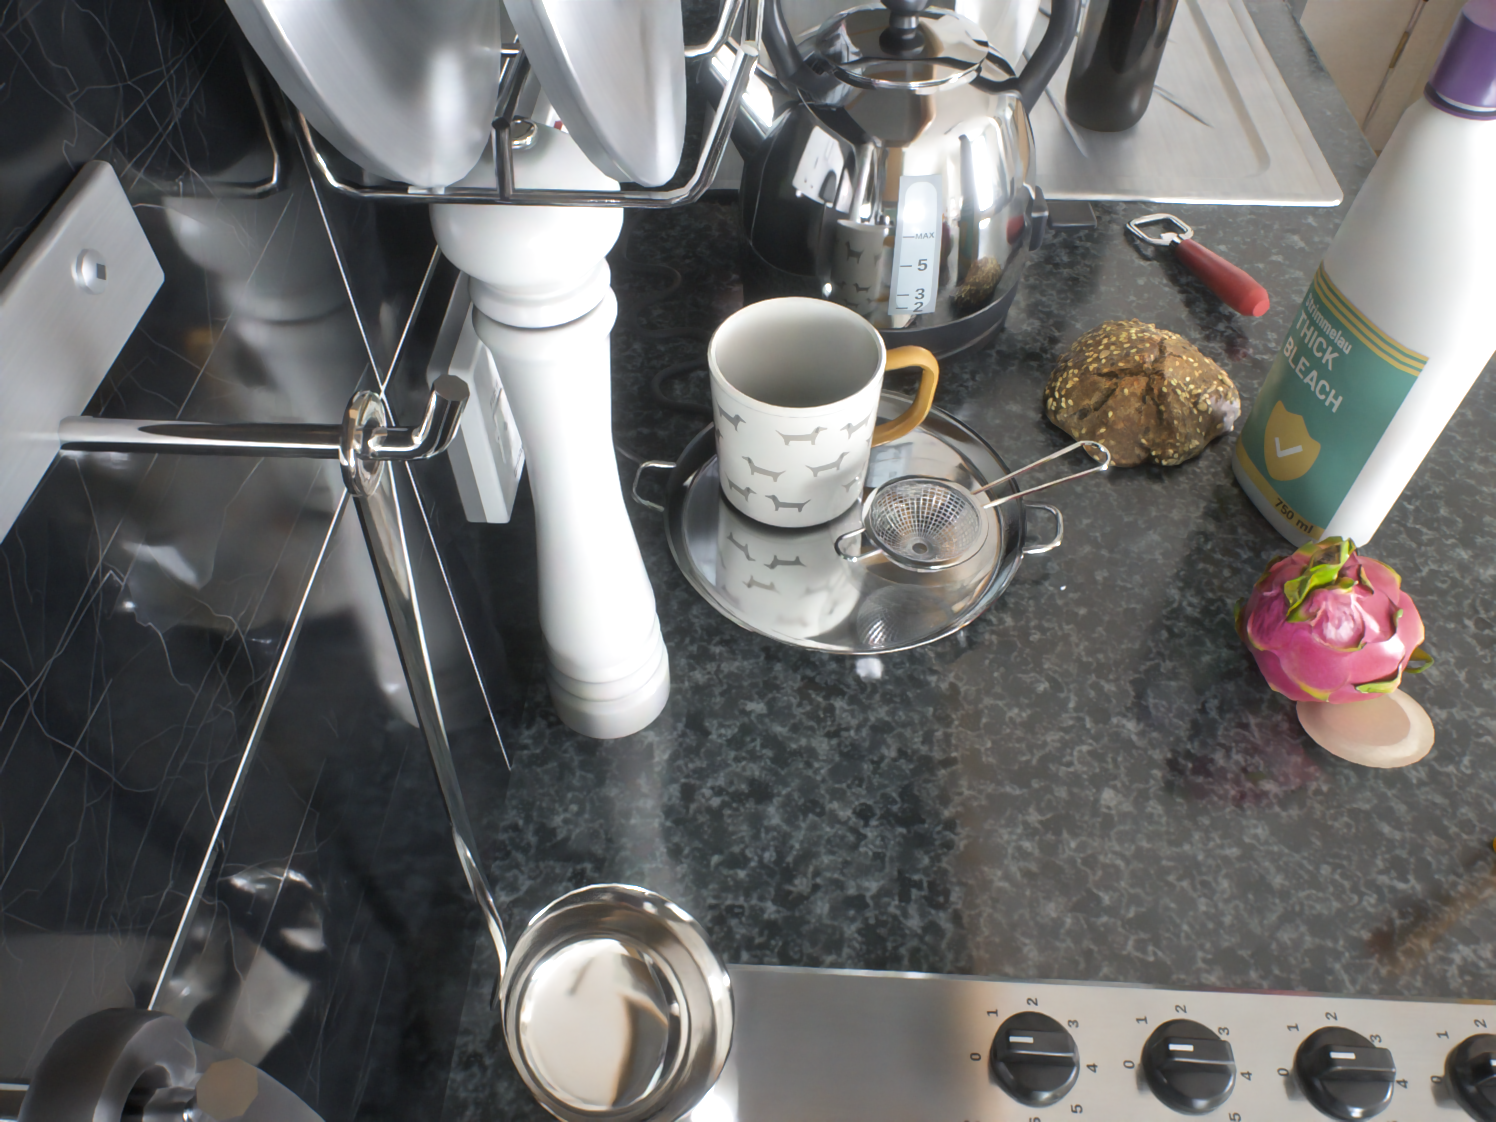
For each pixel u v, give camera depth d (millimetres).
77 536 202
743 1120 441
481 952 488
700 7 1067
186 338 236
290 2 221
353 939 343
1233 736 556
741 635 596
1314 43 2423
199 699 246
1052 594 613
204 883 252
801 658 587
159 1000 235
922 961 485
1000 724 561
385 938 372
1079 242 822
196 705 245
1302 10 2368
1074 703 568
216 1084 111
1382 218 516
